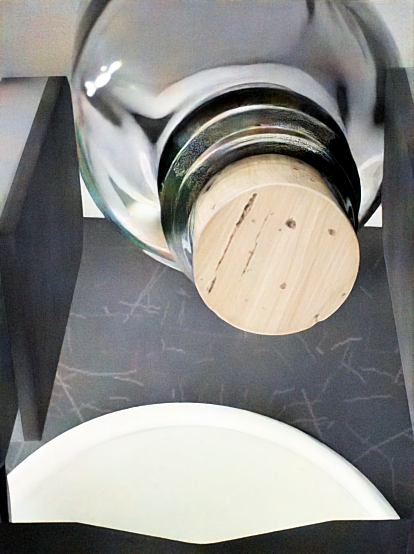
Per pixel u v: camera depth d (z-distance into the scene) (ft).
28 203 0.384
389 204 0.458
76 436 1.004
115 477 1.135
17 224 0.367
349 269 0.391
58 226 0.438
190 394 1.240
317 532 0.259
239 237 0.384
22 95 0.441
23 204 0.376
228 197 0.381
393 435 1.202
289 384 1.223
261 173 0.389
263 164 0.398
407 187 0.398
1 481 0.365
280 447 1.079
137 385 1.250
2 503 0.357
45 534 0.262
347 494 1.075
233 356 1.235
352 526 0.260
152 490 1.158
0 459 0.366
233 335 1.237
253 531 1.167
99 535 0.261
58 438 1.008
